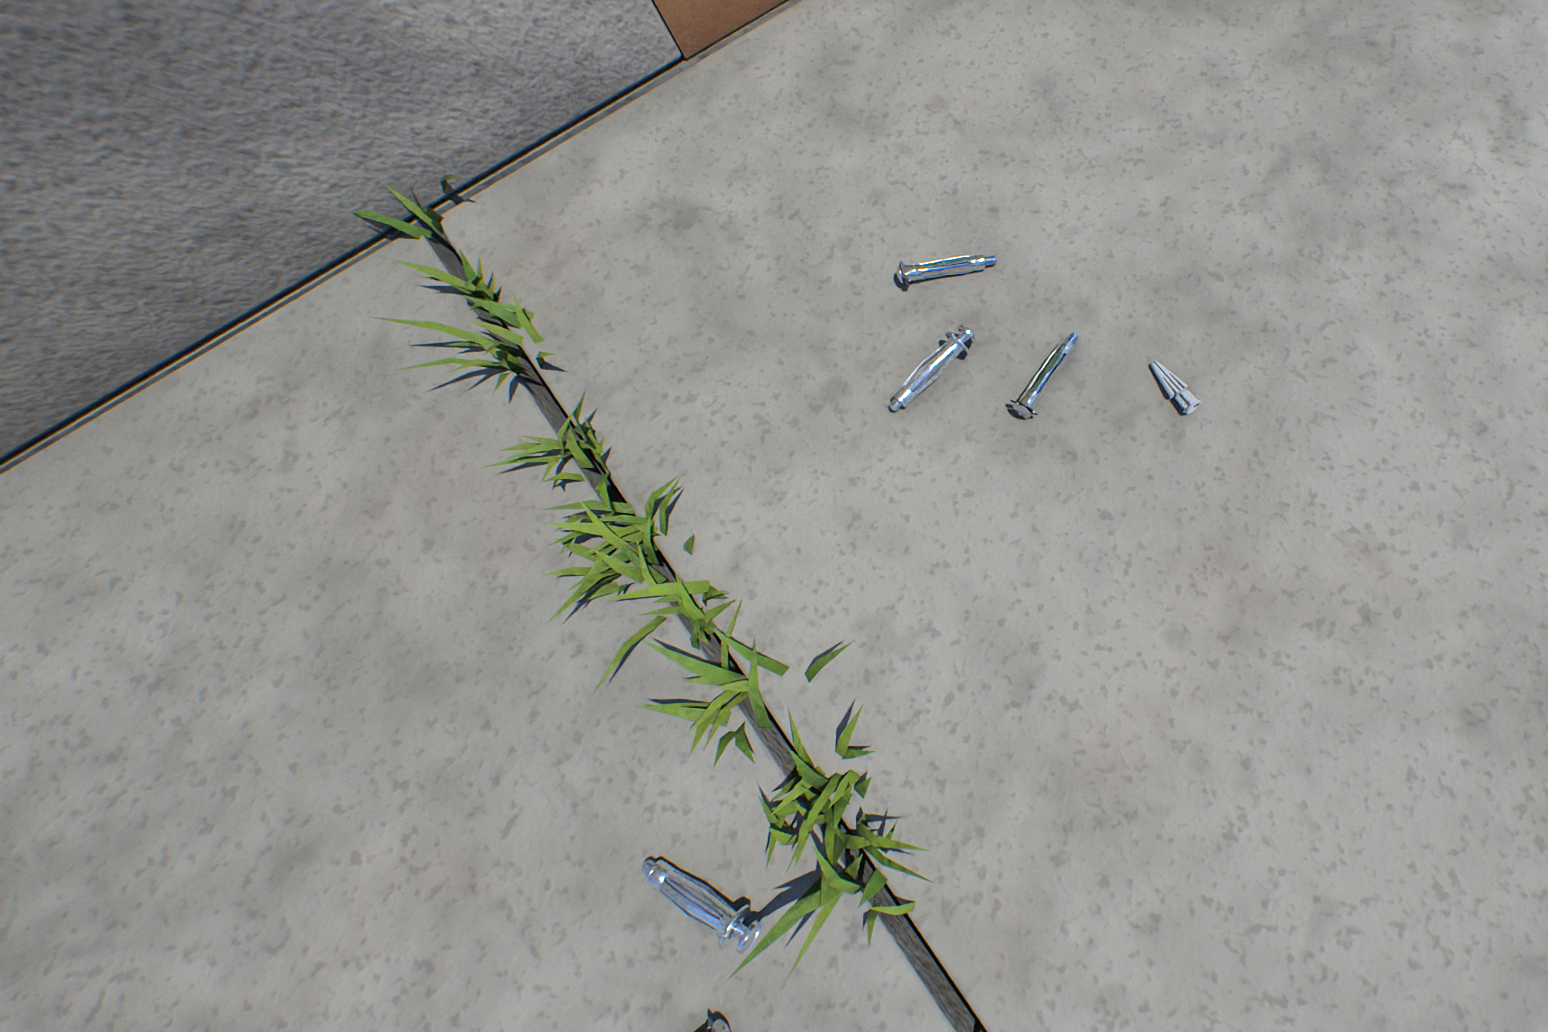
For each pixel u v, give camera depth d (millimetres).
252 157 346
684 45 444
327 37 331
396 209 407
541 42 391
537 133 426
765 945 271
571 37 399
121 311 358
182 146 327
